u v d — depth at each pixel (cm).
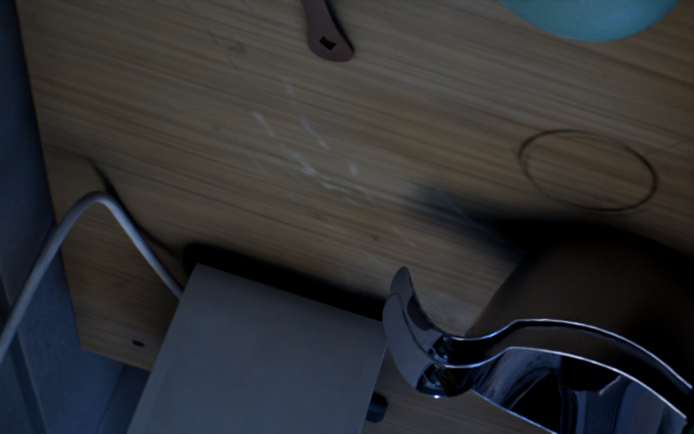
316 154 72.4
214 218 81.7
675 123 61.8
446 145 68.4
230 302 82.2
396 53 63.1
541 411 74.0
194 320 81.3
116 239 87.8
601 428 74.3
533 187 69.4
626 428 74.3
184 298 81.9
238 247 84.0
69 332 112.0
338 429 79.5
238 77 68.3
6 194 84.3
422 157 69.9
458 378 70.6
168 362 79.9
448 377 69.4
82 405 125.6
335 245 80.4
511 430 96.4
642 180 66.3
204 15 64.6
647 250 70.2
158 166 78.2
